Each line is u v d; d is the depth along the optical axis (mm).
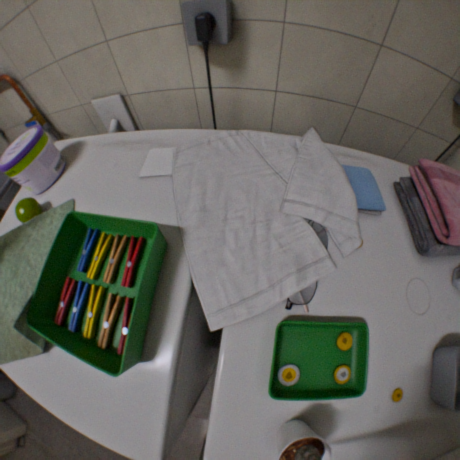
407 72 240
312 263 212
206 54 260
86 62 290
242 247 246
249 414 155
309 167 278
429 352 168
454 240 166
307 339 192
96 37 242
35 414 621
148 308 198
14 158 209
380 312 203
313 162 283
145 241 249
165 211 275
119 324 196
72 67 293
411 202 247
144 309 187
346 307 210
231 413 155
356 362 172
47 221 261
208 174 304
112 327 189
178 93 390
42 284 175
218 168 312
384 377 163
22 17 146
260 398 164
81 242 246
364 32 208
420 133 347
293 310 211
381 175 316
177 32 258
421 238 228
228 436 142
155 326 201
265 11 217
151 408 153
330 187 256
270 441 138
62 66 284
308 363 179
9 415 516
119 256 230
